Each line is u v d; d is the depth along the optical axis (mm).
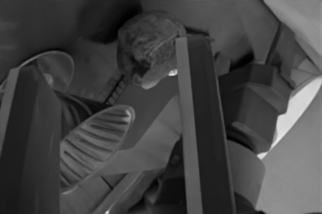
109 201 1555
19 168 120
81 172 506
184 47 134
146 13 508
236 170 423
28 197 120
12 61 437
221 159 109
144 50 487
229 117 450
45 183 133
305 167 1538
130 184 1531
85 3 455
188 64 129
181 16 614
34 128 132
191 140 113
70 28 466
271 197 1575
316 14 398
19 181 118
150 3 539
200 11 642
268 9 823
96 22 490
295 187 1547
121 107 448
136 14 534
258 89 454
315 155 1528
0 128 129
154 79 534
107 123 499
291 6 499
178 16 608
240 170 424
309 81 852
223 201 102
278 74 456
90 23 484
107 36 524
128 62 511
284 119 1075
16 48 428
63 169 496
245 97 452
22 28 415
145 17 503
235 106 451
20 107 132
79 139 507
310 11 412
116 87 621
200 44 133
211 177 106
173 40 496
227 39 784
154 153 932
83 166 506
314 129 1534
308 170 1534
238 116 443
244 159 430
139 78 514
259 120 453
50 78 493
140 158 894
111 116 491
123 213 1710
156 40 487
